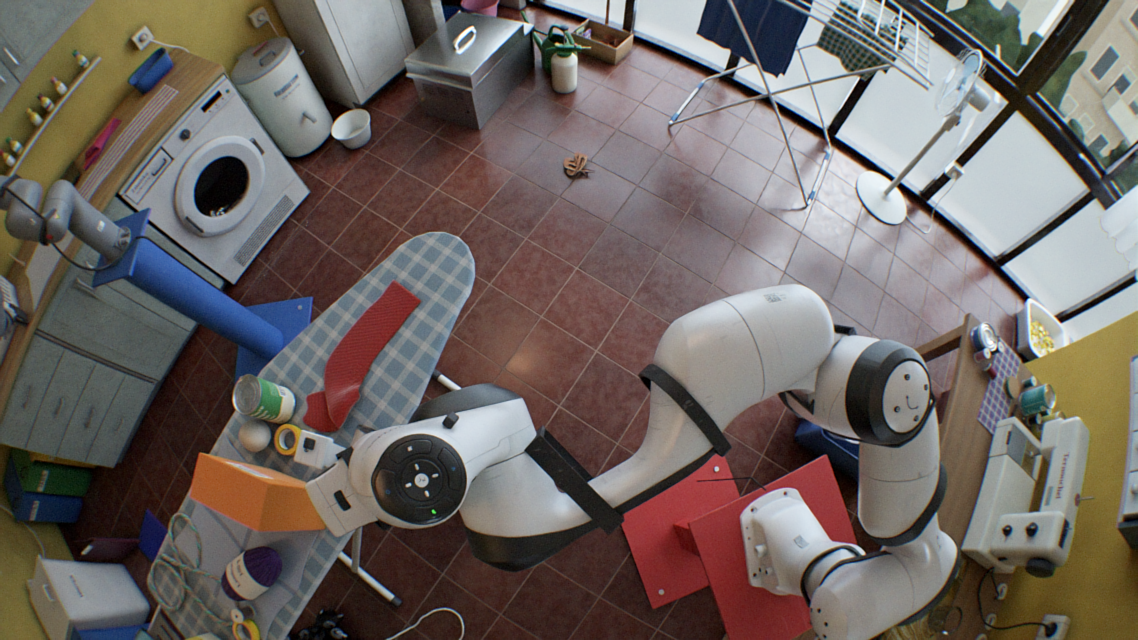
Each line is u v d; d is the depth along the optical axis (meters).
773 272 1.853
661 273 1.848
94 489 1.487
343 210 1.965
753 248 1.890
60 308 0.964
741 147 2.080
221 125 1.326
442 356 1.738
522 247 1.887
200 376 1.704
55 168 0.988
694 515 1.513
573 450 1.625
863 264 1.875
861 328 1.771
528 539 0.374
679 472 0.397
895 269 1.870
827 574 0.517
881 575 0.436
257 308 1.796
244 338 1.497
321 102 1.956
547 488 0.403
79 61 0.817
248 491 0.528
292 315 1.783
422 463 0.315
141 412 1.608
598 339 1.758
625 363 1.728
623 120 2.123
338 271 1.861
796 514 0.738
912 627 0.724
